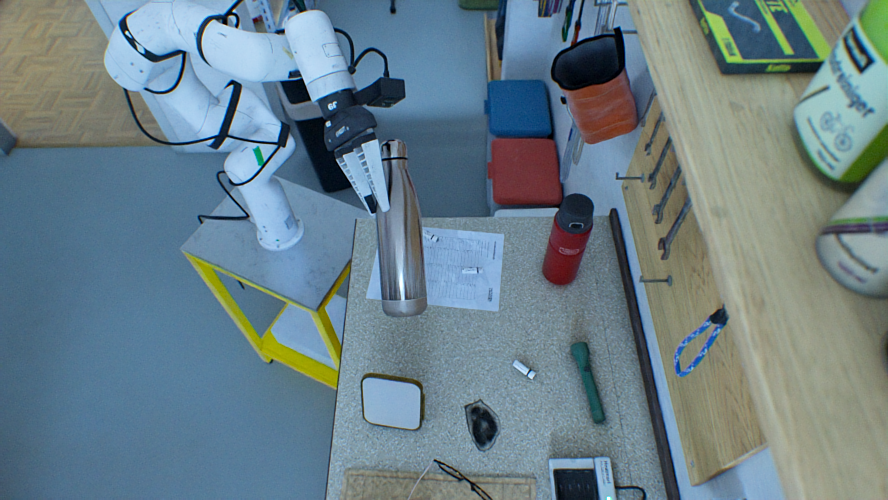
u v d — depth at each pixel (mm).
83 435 1970
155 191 2605
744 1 534
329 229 1500
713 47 511
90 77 3078
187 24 949
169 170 2678
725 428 782
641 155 1119
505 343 1176
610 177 1396
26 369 2113
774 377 339
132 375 2095
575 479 1008
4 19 3403
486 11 3372
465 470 1033
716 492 845
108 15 2121
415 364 1152
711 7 529
